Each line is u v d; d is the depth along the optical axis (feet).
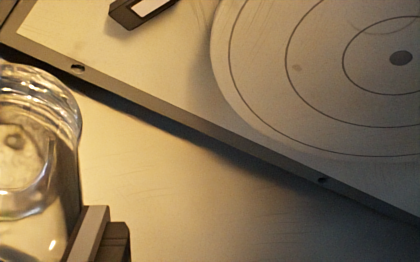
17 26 1.972
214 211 2.380
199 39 1.982
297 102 2.005
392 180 2.500
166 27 1.950
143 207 2.216
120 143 2.286
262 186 2.573
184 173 2.384
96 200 2.126
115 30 1.969
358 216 2.810
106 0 1.881
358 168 2.450
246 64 1.889
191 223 2.297
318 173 2.484
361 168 2.449
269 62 1.879
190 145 2.462
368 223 2.825
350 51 1.832
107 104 2.333
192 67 2.076
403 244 2.891
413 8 1.705
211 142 2.530
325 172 2.479
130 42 2.004
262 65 1.889
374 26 1.758
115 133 2.293
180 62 2.061
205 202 2.376
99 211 0.653
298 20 1.753
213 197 2.408
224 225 2.375
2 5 1.911
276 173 2.651
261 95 1.988
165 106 2.225
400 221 2.954
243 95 1.991
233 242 2.362
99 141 2.240
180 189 2.339
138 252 2.124
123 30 1.967
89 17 1.933
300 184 2.700
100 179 2.172
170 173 2.348
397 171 2.454
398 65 1.864
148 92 2.175
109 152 2.242
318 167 2.456
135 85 2.152
